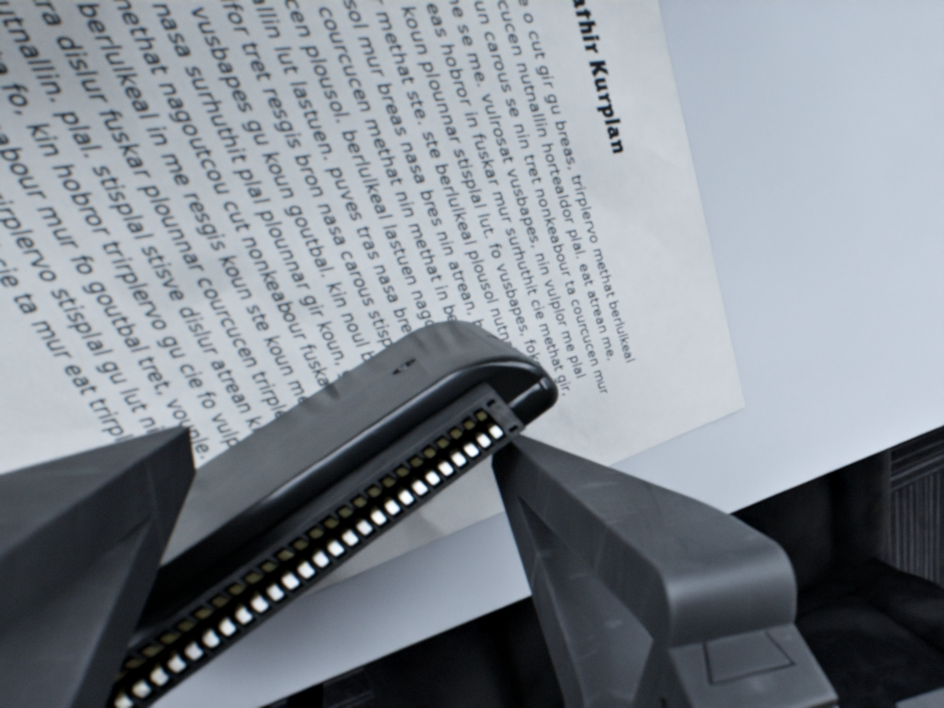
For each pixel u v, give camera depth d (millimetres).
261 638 158
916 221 247
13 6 110
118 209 124
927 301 262
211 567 100
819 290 228
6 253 118
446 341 136
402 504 105
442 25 145
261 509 102
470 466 109
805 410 240
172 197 128
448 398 113
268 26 129
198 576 100
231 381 141
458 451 116
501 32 152
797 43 197
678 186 188
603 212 177
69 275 123
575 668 103
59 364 125
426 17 143
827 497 585
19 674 76
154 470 94
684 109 183
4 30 111
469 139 154
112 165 122
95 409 130
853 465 582
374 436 108
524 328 174
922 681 457
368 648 173
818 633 513
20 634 78
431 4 143
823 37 202
